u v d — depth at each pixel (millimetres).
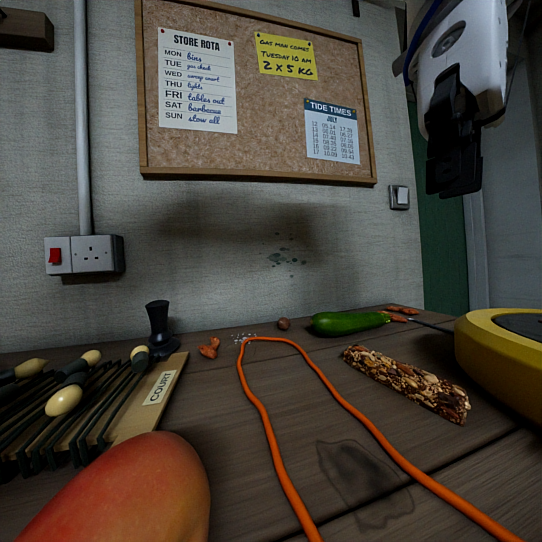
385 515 77
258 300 390
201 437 125
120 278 335
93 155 326
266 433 122
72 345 316
